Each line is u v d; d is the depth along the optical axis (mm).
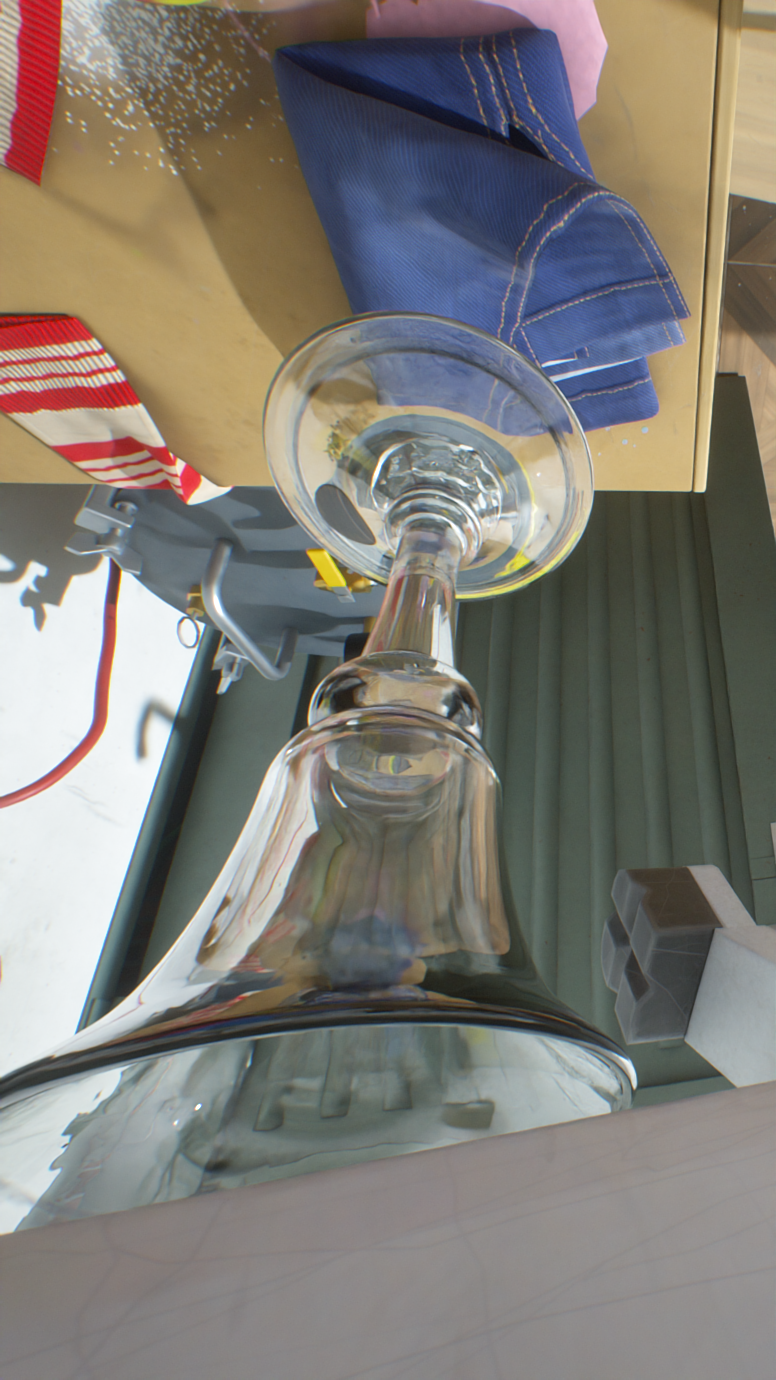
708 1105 53
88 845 712
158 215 263
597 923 812
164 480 357
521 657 996
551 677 973
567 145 246
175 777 850
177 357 310
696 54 245
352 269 265
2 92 226
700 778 911
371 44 224
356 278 267
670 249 299
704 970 91
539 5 228
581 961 798
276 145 250
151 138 244
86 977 701
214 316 297
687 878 99
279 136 248
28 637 653
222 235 272
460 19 228
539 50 228
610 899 827
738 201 1057
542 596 1046
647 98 253
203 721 2057
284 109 228
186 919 787
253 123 244
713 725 953
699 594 1062
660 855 855
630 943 93
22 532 652
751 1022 87
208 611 537
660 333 317
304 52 223
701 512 1149
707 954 91
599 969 788
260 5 220
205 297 290
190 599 589
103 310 289
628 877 96
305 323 305
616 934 100
